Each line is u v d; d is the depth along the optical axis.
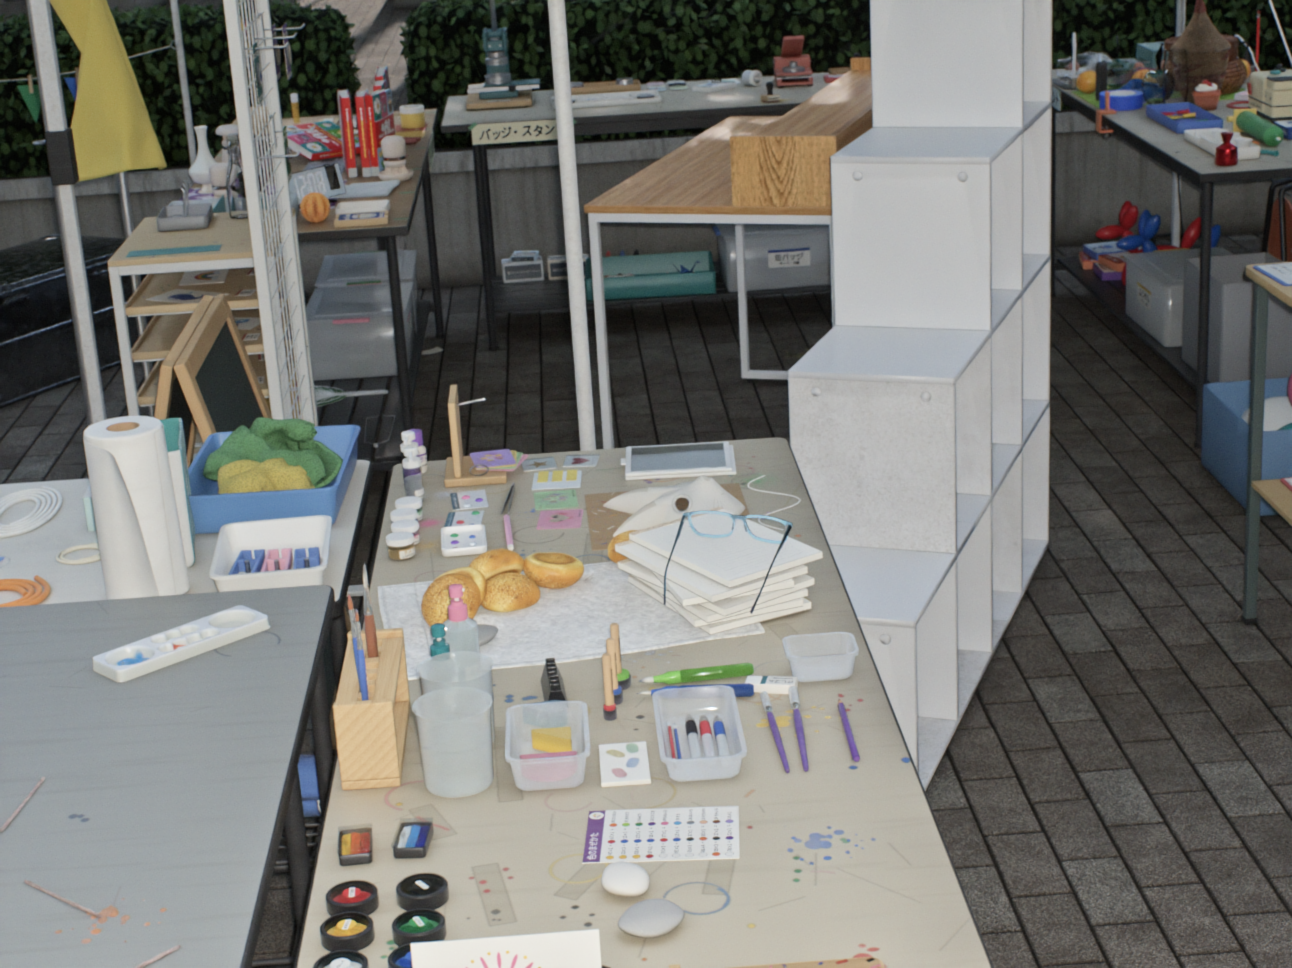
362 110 5.528
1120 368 6.015
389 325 5.862
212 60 7.202
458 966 1.697
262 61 4.216
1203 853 3.396
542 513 2.981
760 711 2.326
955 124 4.177
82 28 4.437
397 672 2.260
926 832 2.047
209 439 3.202
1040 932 3.199
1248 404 5.154
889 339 3.933
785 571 2.565
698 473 3.097
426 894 1.973
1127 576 4.528
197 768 2.177
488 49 6.595
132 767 2.188
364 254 6.594
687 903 1.945
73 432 5.992
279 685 2.366
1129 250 6.338
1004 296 4.195
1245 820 3.491
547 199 7.352
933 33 4.136
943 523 3.759
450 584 2.580
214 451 3.126
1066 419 5.600
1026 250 4.534
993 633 4.242
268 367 4.041
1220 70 5.863
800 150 4.608
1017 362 4.286
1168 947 3.140
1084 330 6.421
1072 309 6.663
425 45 7.237
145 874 1.971
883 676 3.535
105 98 4.395
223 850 2.006
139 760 2.203
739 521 2.698
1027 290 4.560
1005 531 4.407
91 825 2.070
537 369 6.348
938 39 4.137
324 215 5.037
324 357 5.884
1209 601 4.374
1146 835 3.462
